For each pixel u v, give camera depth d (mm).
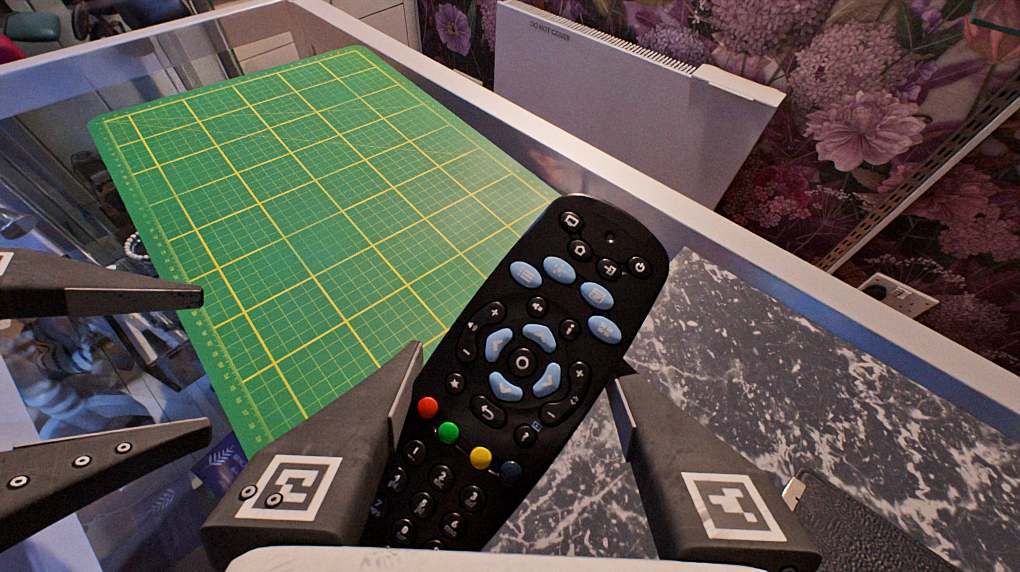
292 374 261
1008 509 239
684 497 105
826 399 274
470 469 151
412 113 444
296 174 374
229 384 255
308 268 312
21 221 477
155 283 196
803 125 1012
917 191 938
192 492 999
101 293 182
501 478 152
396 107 449
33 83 468
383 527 154
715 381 277
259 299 293
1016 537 231
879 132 929
